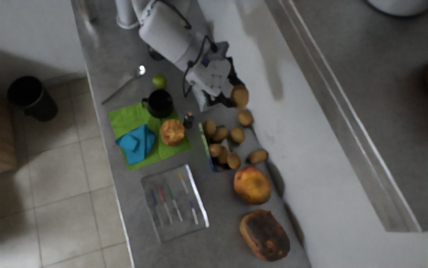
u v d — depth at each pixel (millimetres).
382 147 210
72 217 1736
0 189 1795
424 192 199
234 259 807
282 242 733
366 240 545
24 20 1434
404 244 458
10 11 1361
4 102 1891
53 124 1940
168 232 829
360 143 223
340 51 238
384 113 219
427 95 224
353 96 224
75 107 1981
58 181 1810
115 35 1066
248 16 754
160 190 861
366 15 250
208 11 1038
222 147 863
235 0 802
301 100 625
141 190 873
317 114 584
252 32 757
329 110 247
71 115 1961
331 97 240
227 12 878
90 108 1978
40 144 1893
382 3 243
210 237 827
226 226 837
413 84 227
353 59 235
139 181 883
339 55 236
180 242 823
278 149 799
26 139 1905
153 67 1018
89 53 1040
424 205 196
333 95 238
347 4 254
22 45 1591
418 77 229
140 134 897
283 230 751
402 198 198
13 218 1736
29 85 1803
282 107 713
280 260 806
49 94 1827
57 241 1691
